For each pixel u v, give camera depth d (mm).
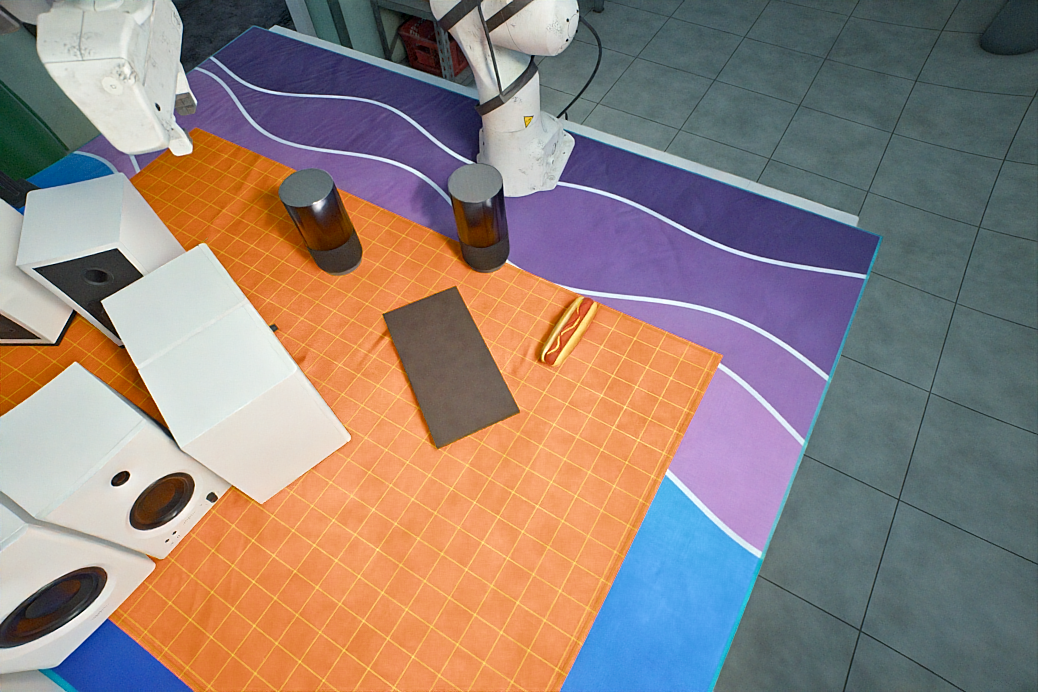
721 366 940
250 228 1162
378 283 1071
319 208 937
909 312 1983
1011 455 1706
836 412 1807
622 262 1066
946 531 1602
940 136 2427
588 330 990
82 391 718
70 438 684
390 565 804
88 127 1720
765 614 1520
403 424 916
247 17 3244
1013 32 2595
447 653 743
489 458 878
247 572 810
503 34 896
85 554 702
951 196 2249
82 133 1713
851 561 1576
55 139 1591
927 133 2442
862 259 1037
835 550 1593
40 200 900
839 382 1861
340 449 900
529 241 1106
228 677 741
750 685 1437
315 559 814
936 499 1649
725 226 1096
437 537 821
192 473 796
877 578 1549
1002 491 1653
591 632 747
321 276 1087
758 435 875
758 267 1041
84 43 418
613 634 745
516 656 737
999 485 1662
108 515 702
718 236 1085
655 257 1067
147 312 778
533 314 1015
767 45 2830
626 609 759
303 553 820
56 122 1656
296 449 823
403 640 754
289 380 719
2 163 1502
